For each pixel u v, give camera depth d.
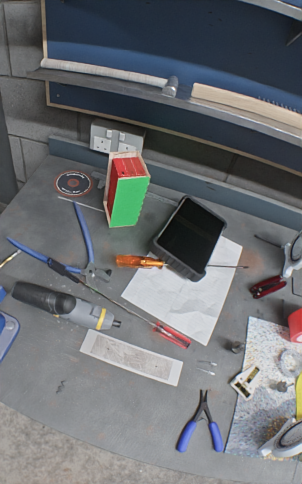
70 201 0.746
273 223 0.681
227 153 0.640
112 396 0.420
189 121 0.610
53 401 0.416
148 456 0.341
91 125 0.720
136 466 0.860
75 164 0.854
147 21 0.488
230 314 0.514
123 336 0.498
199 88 0.489
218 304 0.530
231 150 0.610
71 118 0.781
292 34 0.354
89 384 0.437
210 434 0.354
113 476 0.834
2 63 0.734
